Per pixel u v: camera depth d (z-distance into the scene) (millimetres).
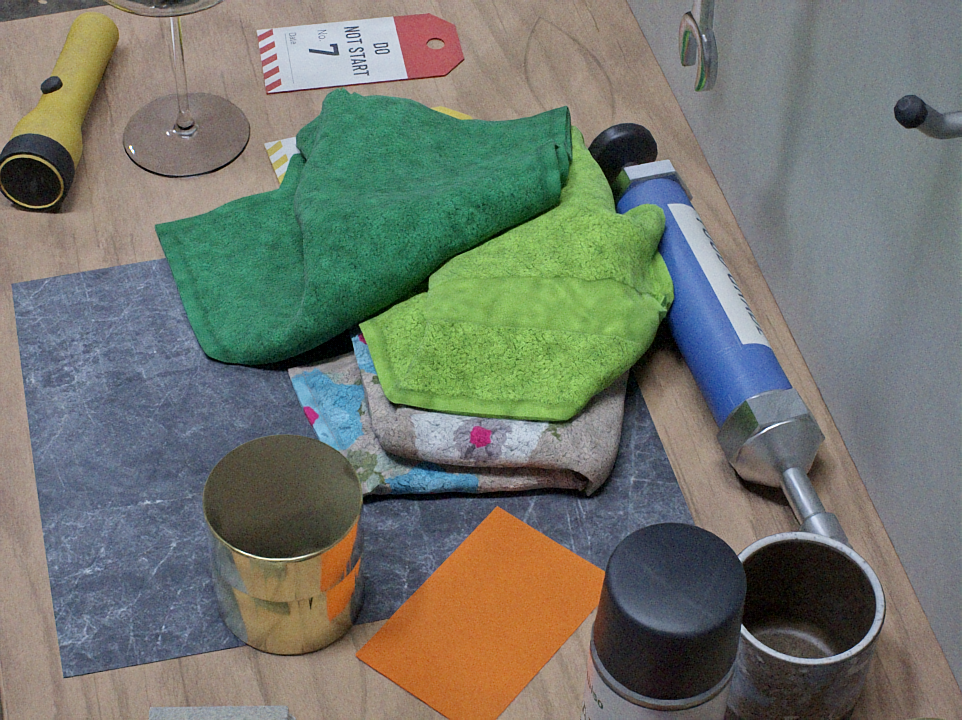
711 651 807
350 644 1022
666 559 817
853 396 1097
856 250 1057
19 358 1150
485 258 1126
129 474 1092
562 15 1387
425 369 1083
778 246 1178
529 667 1015
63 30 1361
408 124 1229
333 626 1010
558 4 1396
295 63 1339
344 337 1168
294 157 1267
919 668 1021
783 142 1139
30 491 1082
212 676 1005
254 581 968
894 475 1056
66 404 1126
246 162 1272
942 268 951
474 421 1077
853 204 1050
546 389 1080
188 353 1156
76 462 1097
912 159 964
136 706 990
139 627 1023
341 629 1018
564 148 1178
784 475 1068
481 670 1013
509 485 1083
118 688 997
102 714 986
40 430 1112
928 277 969
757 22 1145
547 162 1146
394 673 1009
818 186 1096
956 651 1008
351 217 1142
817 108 1077
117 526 1067
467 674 1011
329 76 1330
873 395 1068
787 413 1071
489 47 1360
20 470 1092
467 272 1118
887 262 1018
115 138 1285
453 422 1075
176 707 964
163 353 1155
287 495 980
